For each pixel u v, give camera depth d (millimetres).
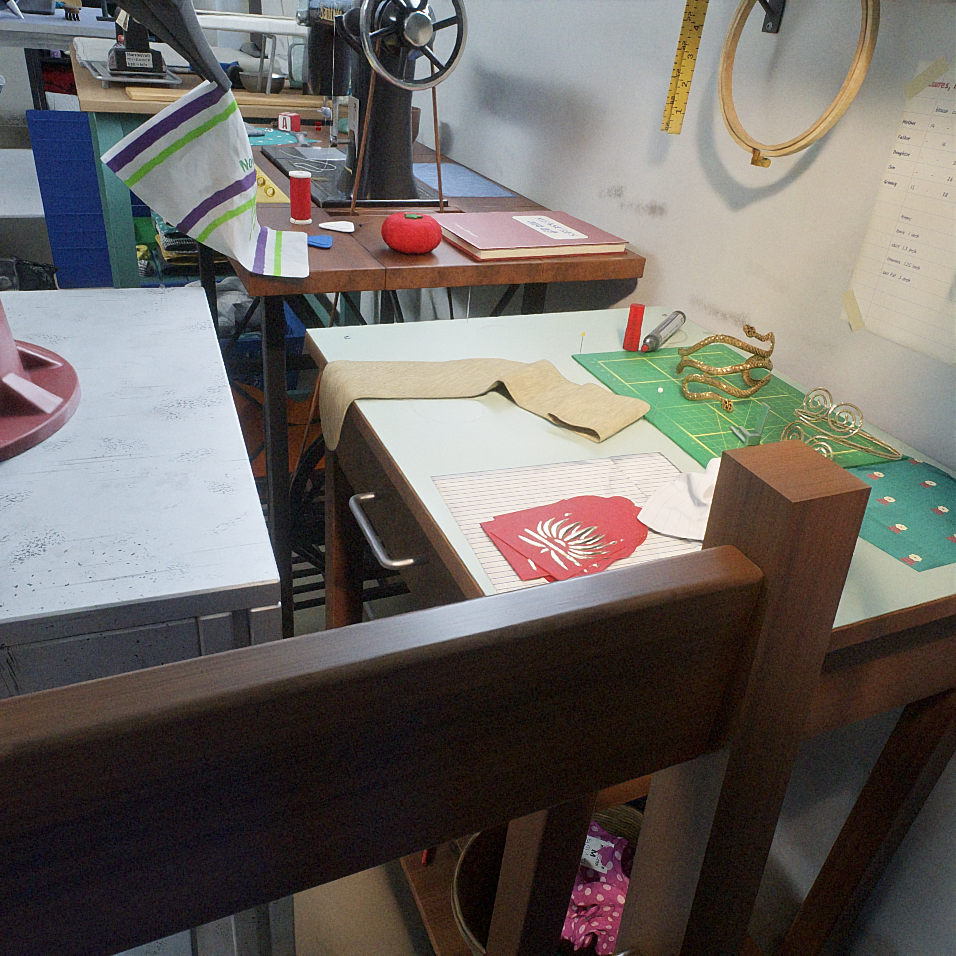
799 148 684
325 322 2142
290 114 1472
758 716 238
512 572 464
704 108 852
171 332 646
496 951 552
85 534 409
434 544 509
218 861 185
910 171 648
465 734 198
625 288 1025
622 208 1007
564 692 206
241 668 169
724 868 267
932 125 626
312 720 174
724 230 850
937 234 634
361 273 810
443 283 852
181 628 389
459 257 874
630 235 1000
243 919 522
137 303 694
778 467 220
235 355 1959
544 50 1122
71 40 2524
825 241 734
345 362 693
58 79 4453
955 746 649
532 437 612
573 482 559
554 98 1115
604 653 204
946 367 644
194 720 160
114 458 474
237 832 182
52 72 4430
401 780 197
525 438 610
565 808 452
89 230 2733
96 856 168
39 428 479
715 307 878
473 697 192
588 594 201
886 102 660
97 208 2698
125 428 506
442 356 734
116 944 185
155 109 1530
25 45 2482
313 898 1026
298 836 192
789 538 209
